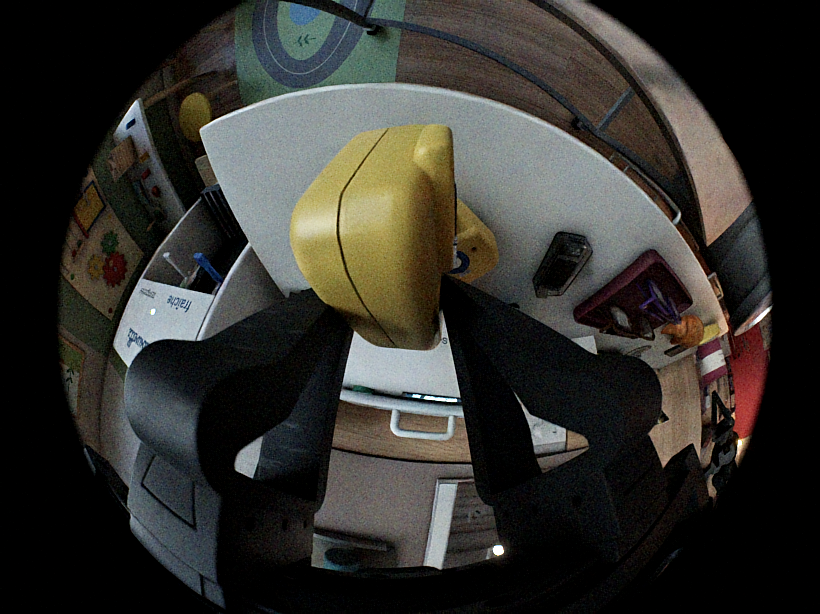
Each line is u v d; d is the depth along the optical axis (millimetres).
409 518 312
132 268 400
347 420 415
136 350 115
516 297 207
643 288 141
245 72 282
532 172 94
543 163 86
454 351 71
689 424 206
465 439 422
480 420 52
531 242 141
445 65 407
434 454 401
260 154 91
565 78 307
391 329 55
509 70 369
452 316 73
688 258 84
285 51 265
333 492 322
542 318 237
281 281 232
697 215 102
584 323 204
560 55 218
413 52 363
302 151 94
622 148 282
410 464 376
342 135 87
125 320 122
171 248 231
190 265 300
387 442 403
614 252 124
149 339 130
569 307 207
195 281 263
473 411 55
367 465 364
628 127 338
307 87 467
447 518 308
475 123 76
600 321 211
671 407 320
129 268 377
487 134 81
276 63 308
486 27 212
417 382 158
